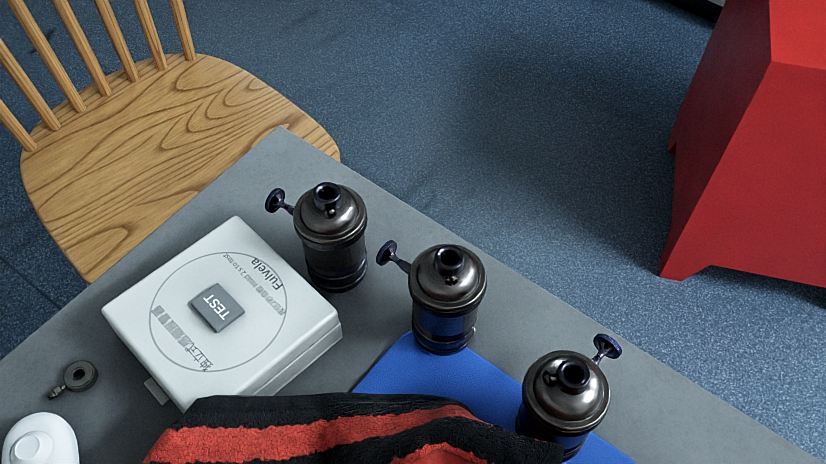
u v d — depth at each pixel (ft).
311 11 6.615
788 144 3.860
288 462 1.355
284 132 1.845
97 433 1.412
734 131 3.886
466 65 6.237
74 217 3.493
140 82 4.001
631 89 6.088
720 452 1.397
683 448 1.401
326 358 1.501
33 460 1.298
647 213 5.380
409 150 5.706
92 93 3.950
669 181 5.548
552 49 6.353
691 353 4.756
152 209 3.533
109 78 4.014
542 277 5.070
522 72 6.193
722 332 4.842
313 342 1.439
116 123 3.852
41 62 6.230
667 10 6.649
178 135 3.825
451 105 5.976
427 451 1.239
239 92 3.961
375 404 1.398
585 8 6.658
